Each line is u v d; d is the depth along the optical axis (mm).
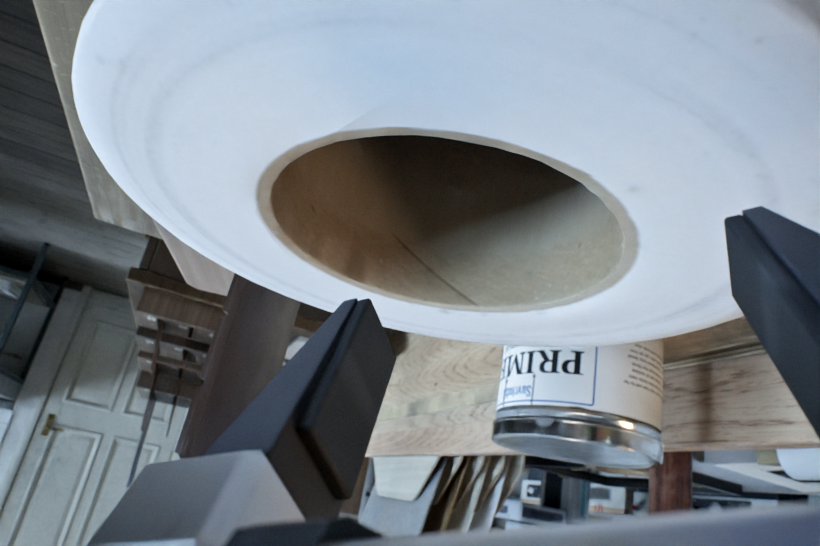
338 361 64
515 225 164
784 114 72
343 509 1551
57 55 256
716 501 2556
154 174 119
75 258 3545
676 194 92
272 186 115
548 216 158
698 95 72
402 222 169
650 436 385
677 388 523
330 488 59
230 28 75
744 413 452
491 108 80
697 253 108
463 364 973
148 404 1408
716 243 104
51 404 3813
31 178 2543
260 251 148
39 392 3803
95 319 4066
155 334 1211
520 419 400
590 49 68
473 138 88
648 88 72
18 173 2518
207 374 203
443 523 1037
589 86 73
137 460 1696
